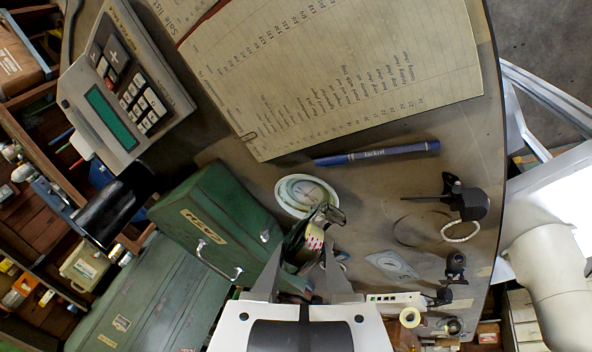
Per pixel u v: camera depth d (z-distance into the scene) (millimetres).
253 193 376
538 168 280
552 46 501
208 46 205
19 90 771
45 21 1033
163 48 233
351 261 442
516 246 338
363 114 212
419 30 145
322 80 201
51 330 905
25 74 761
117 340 987
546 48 516
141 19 210
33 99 848
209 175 312
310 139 250
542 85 348
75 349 771
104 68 229
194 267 1698
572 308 187
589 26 397
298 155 291
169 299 1417
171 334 1313
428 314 577
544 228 293
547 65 549
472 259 334
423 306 467
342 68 188
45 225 1104
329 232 389
